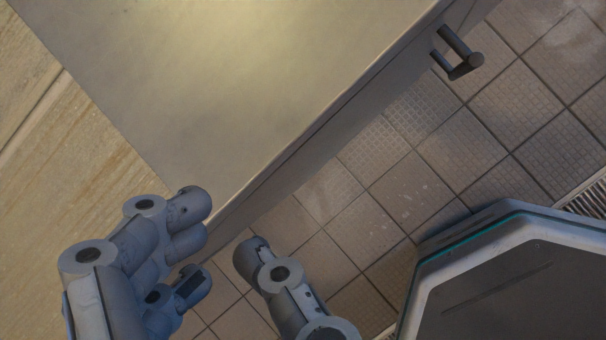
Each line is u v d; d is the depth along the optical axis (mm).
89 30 291
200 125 282
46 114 308
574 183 962
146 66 285
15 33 304
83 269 121
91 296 115
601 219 960
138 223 143
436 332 821
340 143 711
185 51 277
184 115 284
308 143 334
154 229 147
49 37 299
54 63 300
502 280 778
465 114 995
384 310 1109
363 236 1093
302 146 320
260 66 267
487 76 972
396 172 1051
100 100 297
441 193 1033
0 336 350
